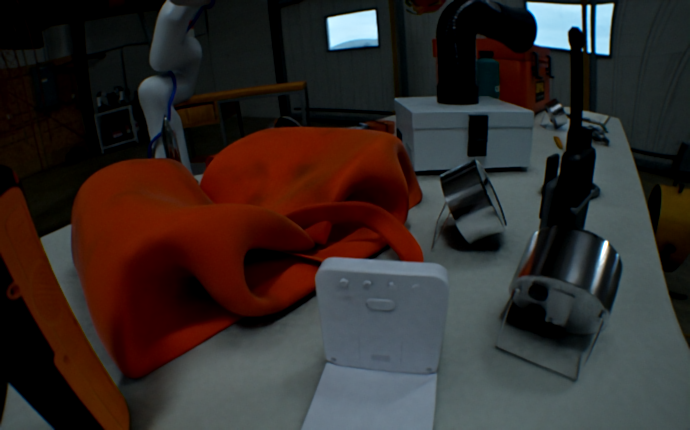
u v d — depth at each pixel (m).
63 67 5.879
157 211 0.222
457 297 0.275
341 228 0.380
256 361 0.231
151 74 7.609
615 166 0.540
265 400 0.200
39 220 3.206
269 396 0.203
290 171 0.441
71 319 0.149
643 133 2.960
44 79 5.528
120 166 0.335
